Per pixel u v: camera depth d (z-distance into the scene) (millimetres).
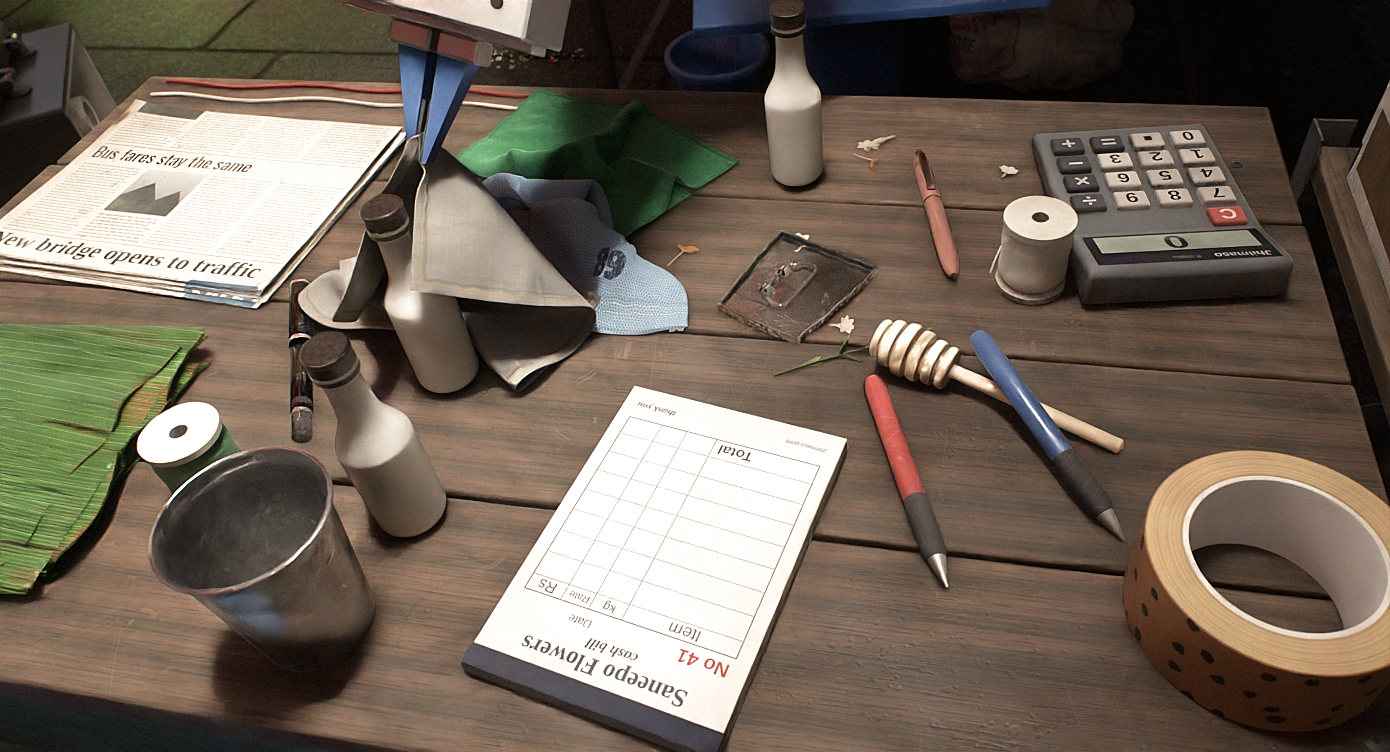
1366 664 385
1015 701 439
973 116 755
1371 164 671
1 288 713
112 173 790
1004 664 451
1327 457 513
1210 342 575
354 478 490
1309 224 793
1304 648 391
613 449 547
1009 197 684
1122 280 583
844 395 571
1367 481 501
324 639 463
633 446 547
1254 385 550
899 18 938
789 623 475
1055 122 740
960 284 628
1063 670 447
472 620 491
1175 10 2204
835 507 518
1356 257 656
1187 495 445
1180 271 579
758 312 620
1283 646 393
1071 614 465
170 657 492
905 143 739
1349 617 443
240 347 646
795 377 585
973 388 566
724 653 456
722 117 785
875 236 668
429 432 580
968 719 435
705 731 431
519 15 479
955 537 499
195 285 685
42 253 721
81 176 790
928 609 473
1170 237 606
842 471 534
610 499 523
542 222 661
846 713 442
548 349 610
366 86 870
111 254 713
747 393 579
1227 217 616
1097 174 664
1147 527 436
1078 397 555
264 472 464
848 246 663
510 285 565
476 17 484
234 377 627
